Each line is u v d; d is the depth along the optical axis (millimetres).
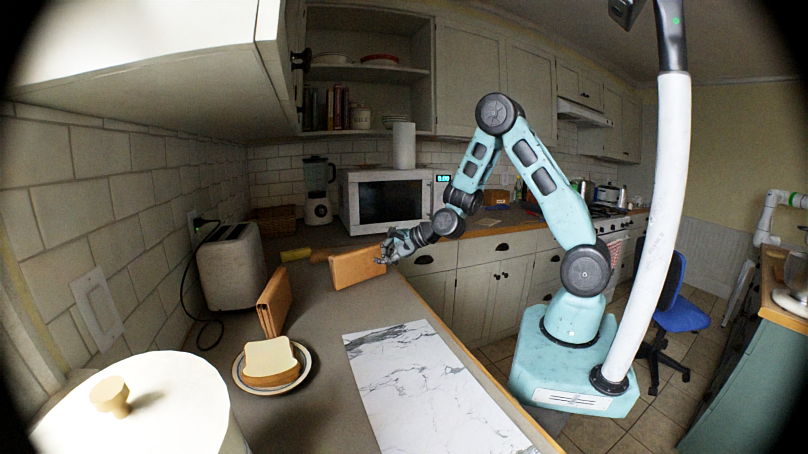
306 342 531
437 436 319
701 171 2016
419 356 500
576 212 477
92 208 228
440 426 337
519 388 458
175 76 198
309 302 694
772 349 387
